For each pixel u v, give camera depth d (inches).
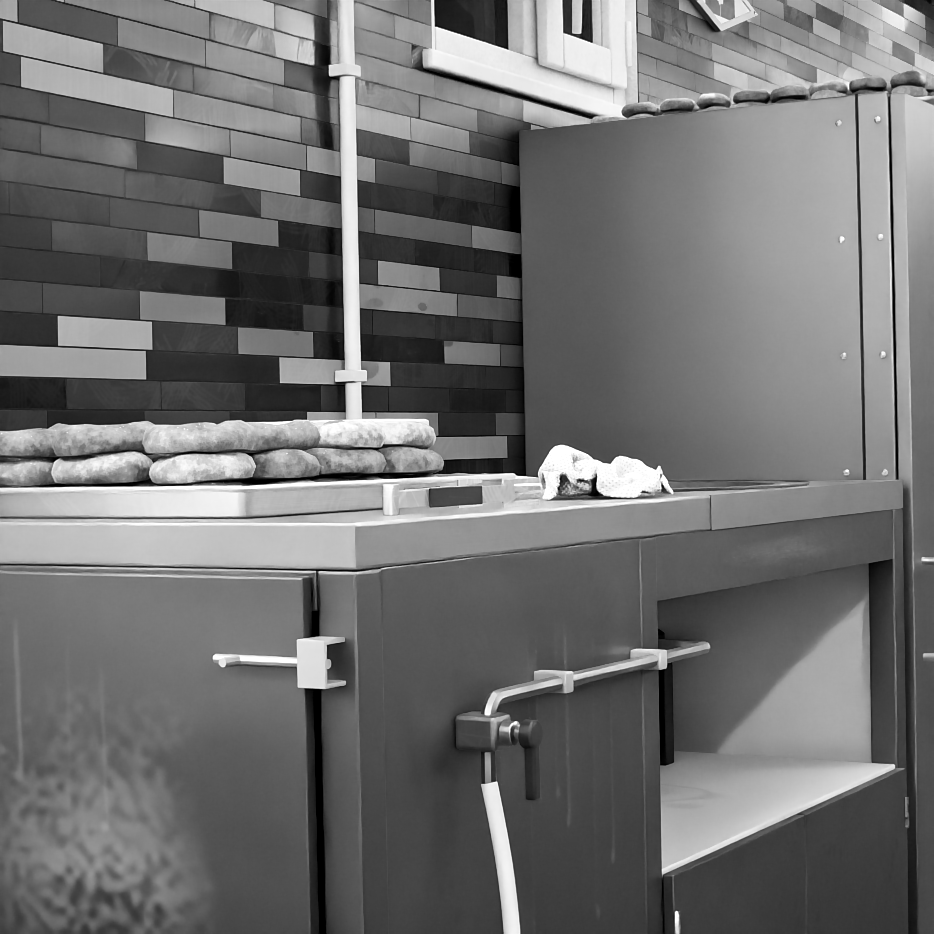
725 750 118.73
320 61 108.83
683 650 84.93
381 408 113.61
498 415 124.96
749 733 117.93
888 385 114.79
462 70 120.57
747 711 117.97
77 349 91.88
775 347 118.24
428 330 118.02
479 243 123.22
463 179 121.68
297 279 106.78
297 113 106.94
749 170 118.85
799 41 169.69
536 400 126.42
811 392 117.16
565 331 125.29
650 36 144.52
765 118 118.27
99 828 70.90
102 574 70.61
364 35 112.56
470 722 70.86
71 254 91.60
